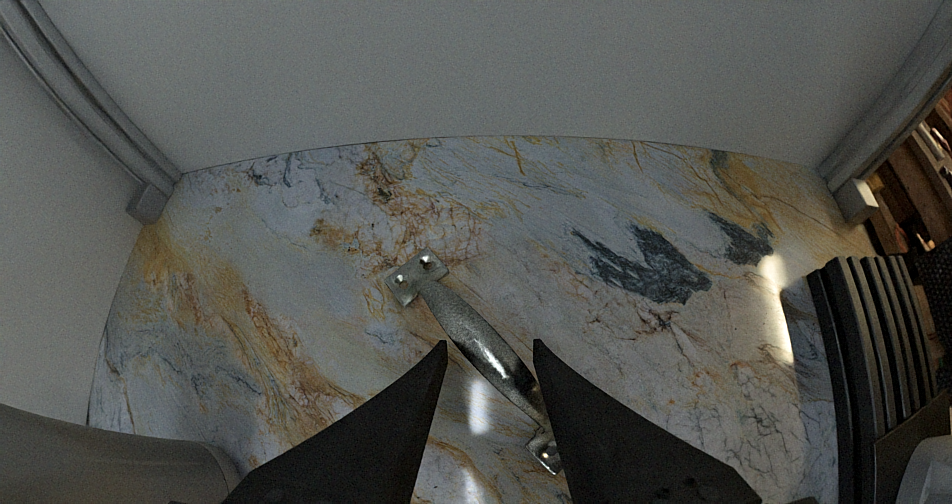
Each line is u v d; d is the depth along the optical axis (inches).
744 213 8.75
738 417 5.96
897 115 4.71
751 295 7.43
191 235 9.84
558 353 7.27
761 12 5.10
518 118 9.99
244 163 11.43
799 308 7.02
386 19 6.84
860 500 3.22
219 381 7.16
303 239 9.26
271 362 7.45
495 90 9.02
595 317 7.61
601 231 8.74
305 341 7.71
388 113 9.85
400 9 6.60
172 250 9.59
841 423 4.89
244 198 10.41
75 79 4.91
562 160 10.06
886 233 36.28
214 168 11.61
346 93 9.00
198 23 5.71
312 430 6.60
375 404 3.74
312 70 8.07
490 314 7.84
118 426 6.10
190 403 6.79
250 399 6.94
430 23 7.02
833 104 6.65
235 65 7.38
